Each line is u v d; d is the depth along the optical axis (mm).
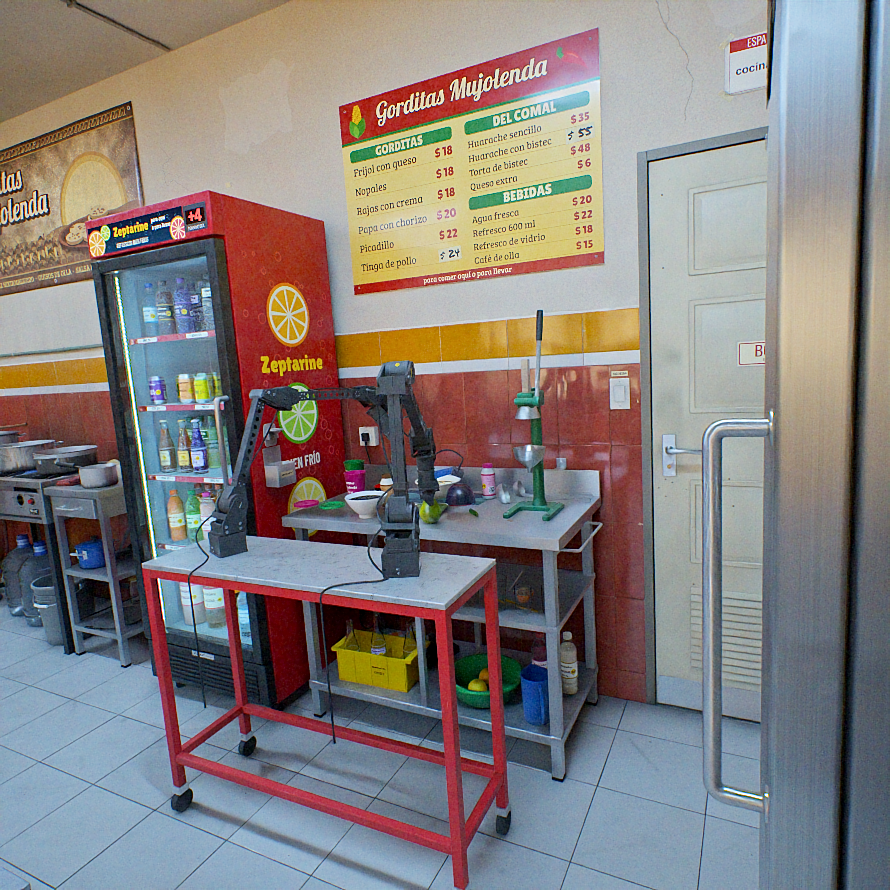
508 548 2591
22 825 1976
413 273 2588
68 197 3516
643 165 2113
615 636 2439
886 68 412
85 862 1807
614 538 2375
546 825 1833
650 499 2283
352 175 2647
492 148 2350
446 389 2604
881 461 449
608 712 2379
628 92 2110
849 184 433
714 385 2126
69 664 3079
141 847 1851
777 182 457
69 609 3141
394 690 2340
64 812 2023
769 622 565
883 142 419
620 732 2251
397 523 1616
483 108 2341
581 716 2364
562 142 2229
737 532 2168
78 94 3350
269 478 2361
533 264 2349
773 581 500
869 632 470
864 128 457
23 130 3611
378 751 2233
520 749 2191
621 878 1636
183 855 1809
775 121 526
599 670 2491
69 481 3037
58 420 3898
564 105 2206
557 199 2269
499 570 2471
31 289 3810
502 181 2352
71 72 3144
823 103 432
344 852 1781
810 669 495
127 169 3258
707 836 1754
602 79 2141
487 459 2569
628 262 2198
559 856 1718
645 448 2262
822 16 425
